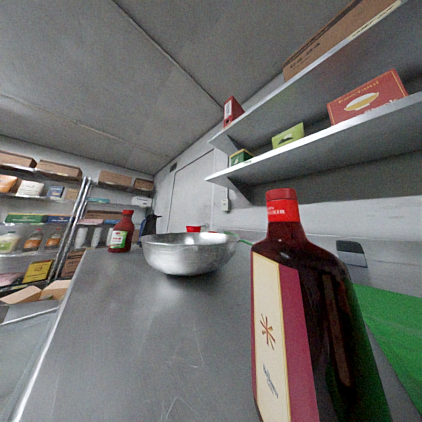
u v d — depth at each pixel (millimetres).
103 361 94
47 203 1665
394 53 360
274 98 497
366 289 206
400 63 382
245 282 223
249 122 618
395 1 300
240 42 694
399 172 402
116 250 400
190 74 850
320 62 384
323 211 519
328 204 512
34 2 580
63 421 65
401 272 288
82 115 1204
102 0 571
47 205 1662
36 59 787
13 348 283
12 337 285
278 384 55
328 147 380
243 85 911
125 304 158
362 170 463
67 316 136
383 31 320
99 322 129
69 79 896
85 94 1001
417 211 364
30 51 750
